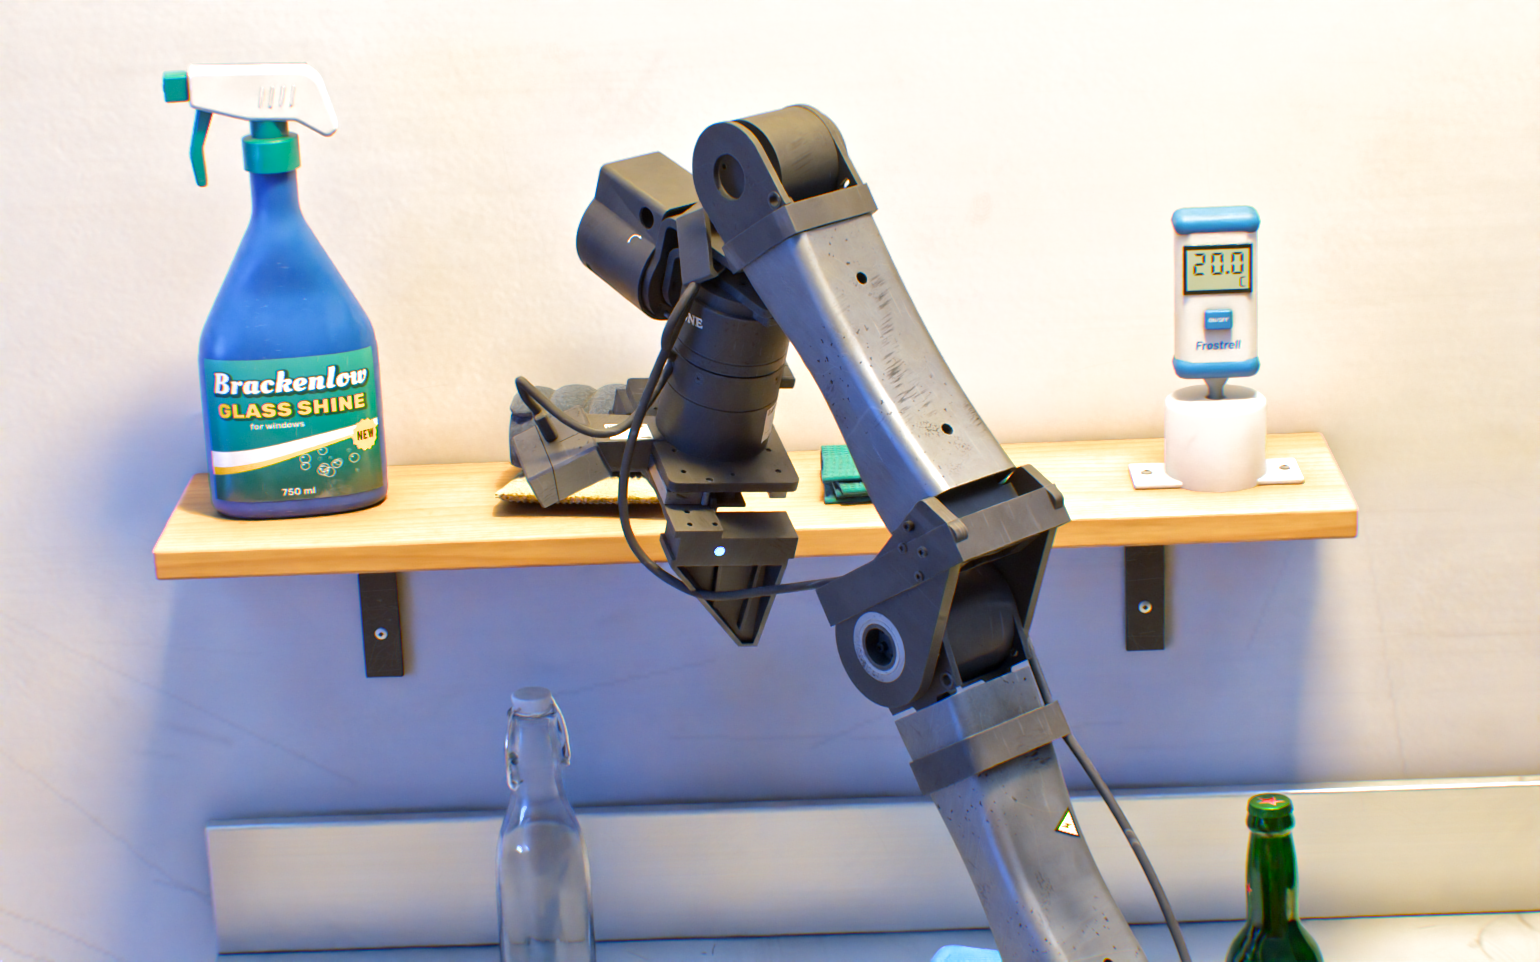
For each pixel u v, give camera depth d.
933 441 1.747
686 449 1.871
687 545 1.845
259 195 2.037
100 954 2.283
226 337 2.049
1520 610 2.198
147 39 2.097
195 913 2.273
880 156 2.113
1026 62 2.095
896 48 2.093
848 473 2.069
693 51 2.095
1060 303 2.140
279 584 2.203
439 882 2.236
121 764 2.242
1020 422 2.164
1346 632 2.203
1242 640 2.206
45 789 2.248
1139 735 2.227
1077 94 2.100
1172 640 2.207
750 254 1.788
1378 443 2.165
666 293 1.867
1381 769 2.232
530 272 2.138
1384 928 2.220
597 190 1.884
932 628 1.741
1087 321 2.143
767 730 2.229
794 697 2.222
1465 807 2.211
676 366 1.857
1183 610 2.200
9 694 2.228
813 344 1.771
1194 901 2.233
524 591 2.202
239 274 2.046
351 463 2.076
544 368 2.157
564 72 2.100
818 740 2.230
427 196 2.125
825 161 1.798
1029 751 1.782
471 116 2.109
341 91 2.105
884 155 2.113
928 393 1.764
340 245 2.135
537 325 2.149
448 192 2.124
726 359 1.836
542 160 2.117
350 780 2.243
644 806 2.228
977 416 1.772
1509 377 2.151
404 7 2.089
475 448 2.173
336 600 2.205
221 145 2.116
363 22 2.092
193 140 2.027
